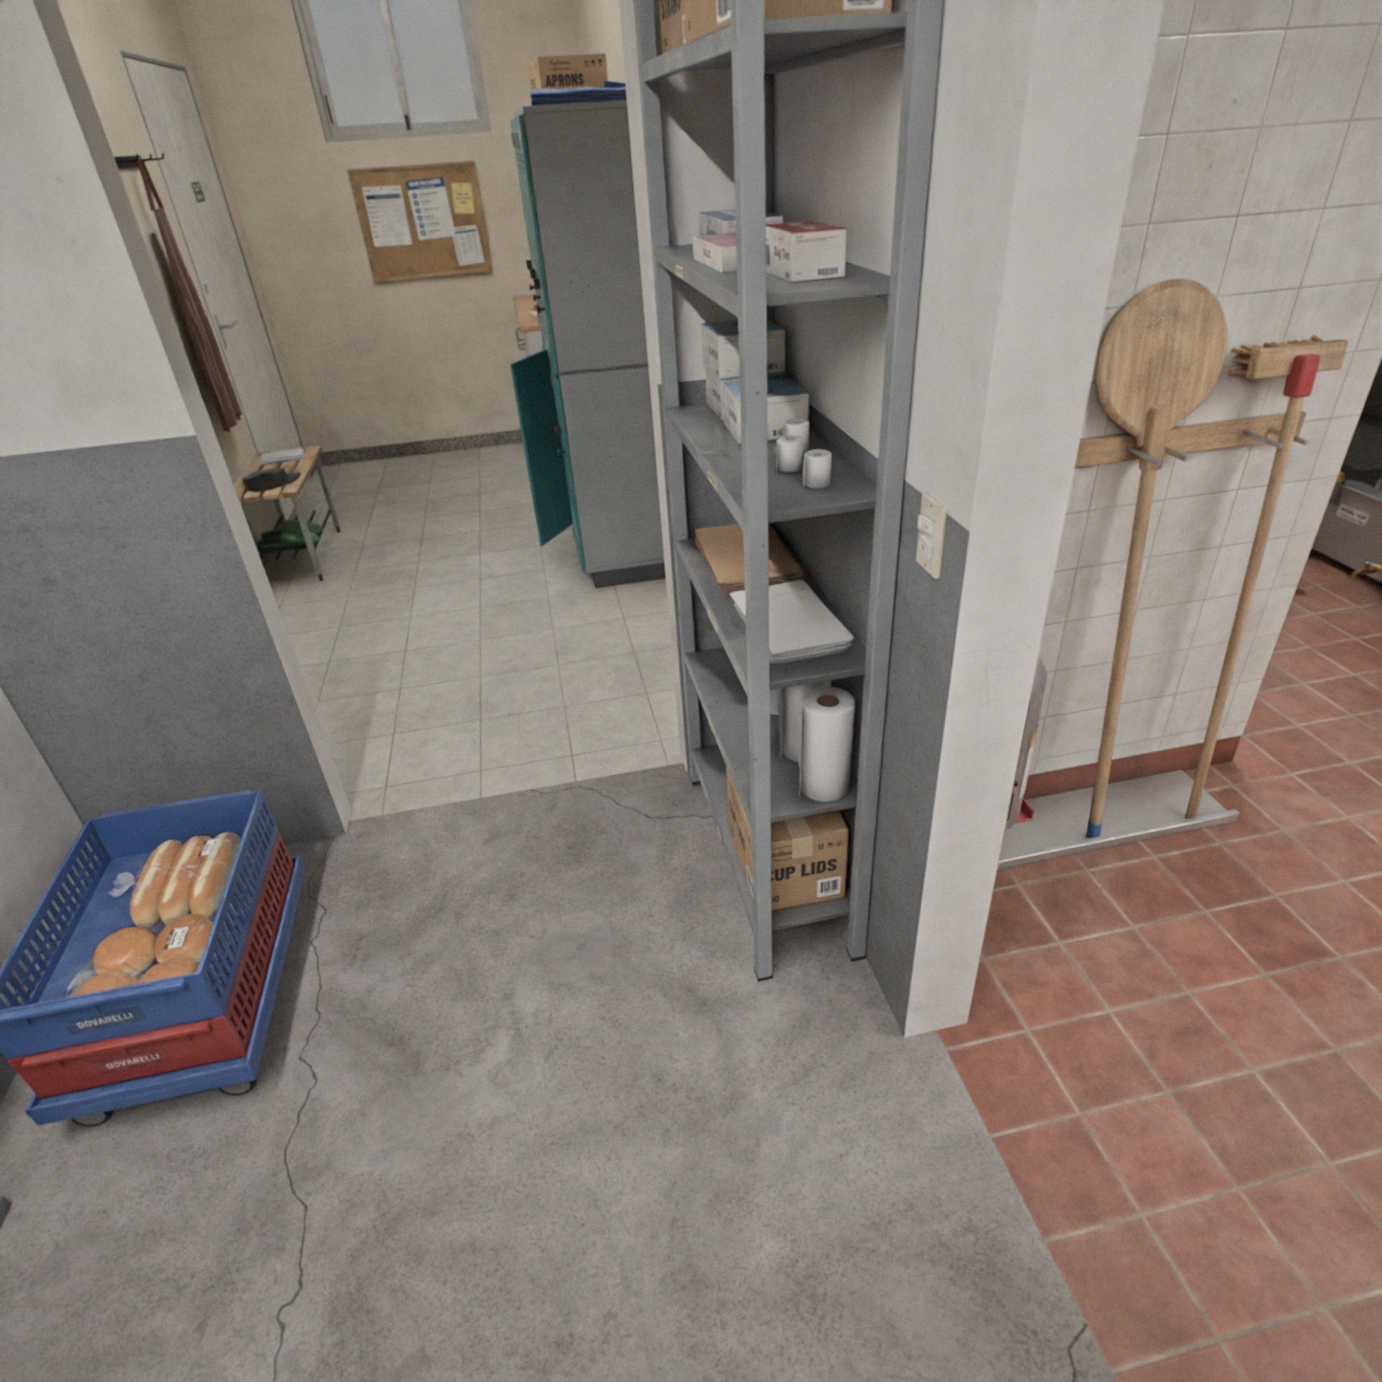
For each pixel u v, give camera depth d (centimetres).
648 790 267.5
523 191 347.5
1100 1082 179.9
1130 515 207.4
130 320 178.1
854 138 141.8
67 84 158.0
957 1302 148.1
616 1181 168.4
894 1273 152.4
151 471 194.2
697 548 218.2
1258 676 246.2
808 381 183.6
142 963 180.9
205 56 443.0
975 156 107.9
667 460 214.3
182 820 210.8
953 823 157.2
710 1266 155.0
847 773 183.9
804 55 149.5
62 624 208.2
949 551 132.1
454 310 529.1
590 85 327.4
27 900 209.7
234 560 208.6
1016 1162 167.2
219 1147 178.7
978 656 137.5
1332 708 283.1
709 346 190.4
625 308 328.1
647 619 361.0
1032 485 122.8
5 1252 163.7
